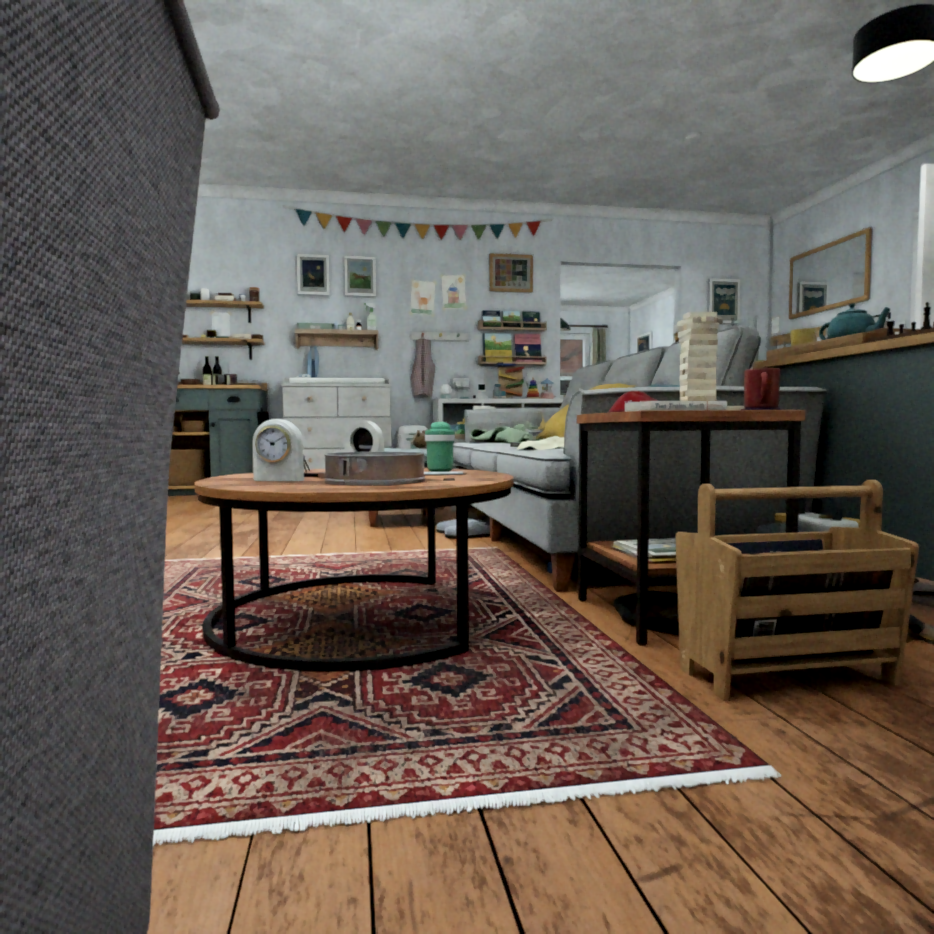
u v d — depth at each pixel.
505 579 2.124
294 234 5.440
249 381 5.452
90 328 0.254
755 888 0.702
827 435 2.089
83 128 0.228
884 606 1.211
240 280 5.389
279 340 5.473
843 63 3.564
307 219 5.441
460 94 3.867
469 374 5.771
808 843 0.777
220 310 5.377
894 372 1.828
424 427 5.284
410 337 5.660
